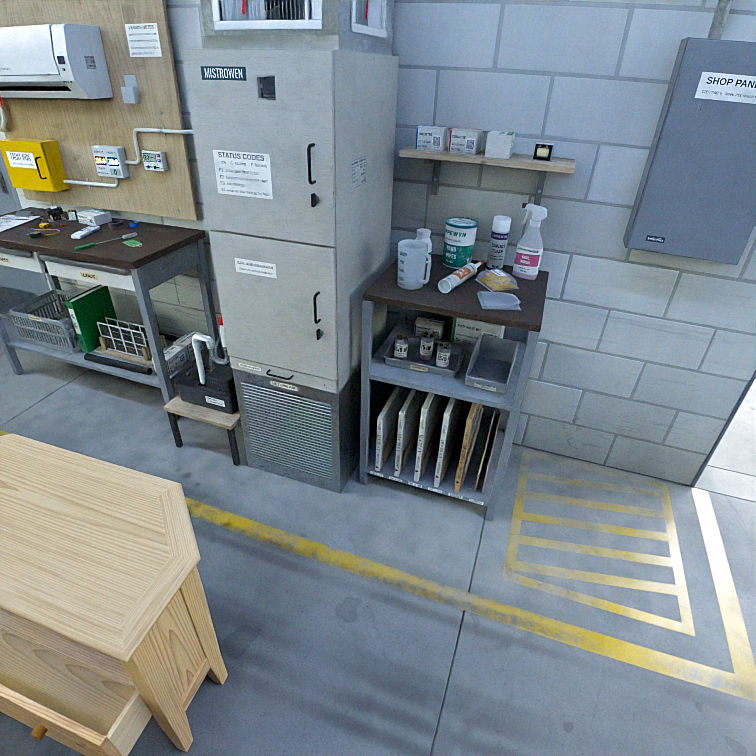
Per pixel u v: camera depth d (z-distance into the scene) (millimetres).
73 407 2538
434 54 1645
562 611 1660
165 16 1832
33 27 1836
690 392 1957
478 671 1484
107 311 2655
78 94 1980
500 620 1628
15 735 1274
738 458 2356
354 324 1791
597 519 2012
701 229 1540
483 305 1577
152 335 2174
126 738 1074
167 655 1105
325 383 1770
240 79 1287
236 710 1368
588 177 1682
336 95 1252
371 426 2355
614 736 1331
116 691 1196
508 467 2264
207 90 1336
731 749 1297
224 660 1487
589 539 1924
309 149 1294
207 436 2382
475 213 1886
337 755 1283
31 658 1250
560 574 1785
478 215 1886
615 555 1861
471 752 1297
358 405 2068
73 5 1926
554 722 1363
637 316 1874
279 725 1340
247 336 1777
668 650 1544
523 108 1640
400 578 1756
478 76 1635
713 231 1531
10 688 1182
